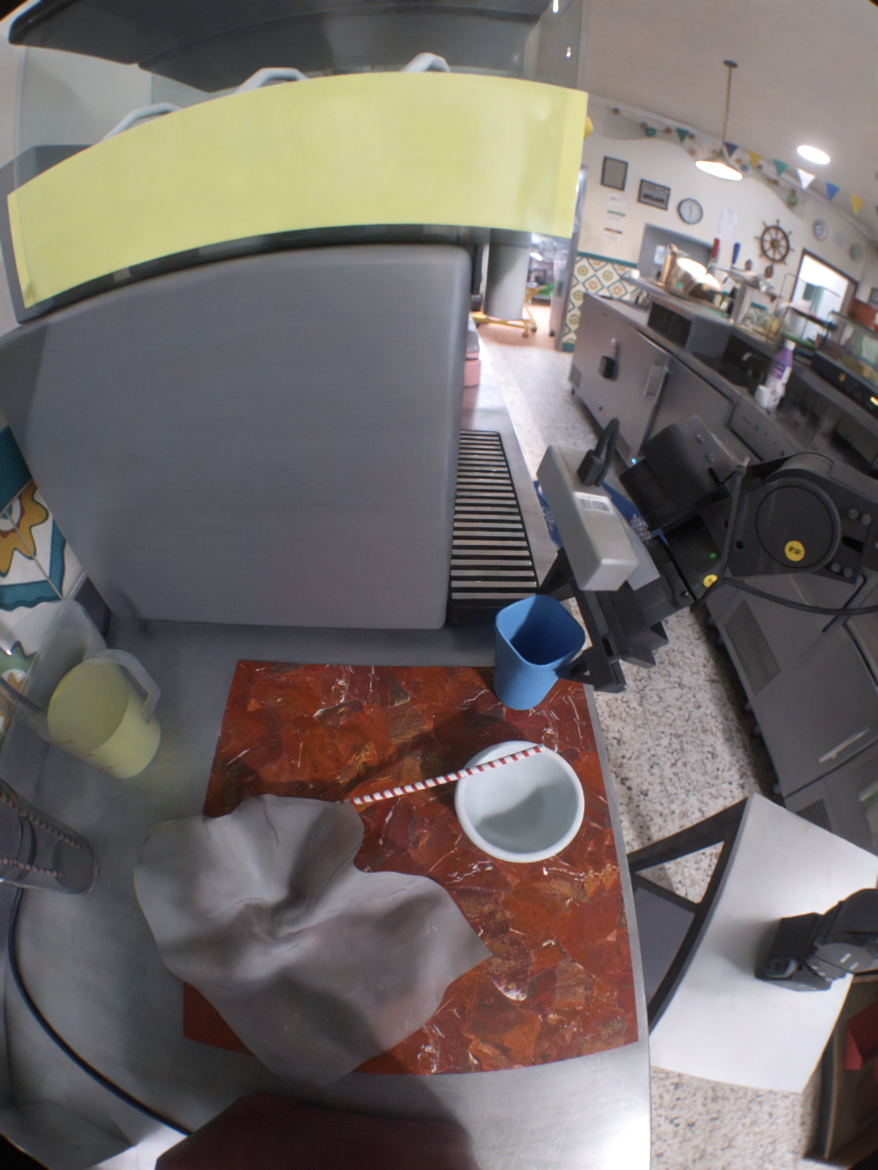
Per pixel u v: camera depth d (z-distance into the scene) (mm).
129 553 340
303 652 430
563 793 312
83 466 266
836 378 1071
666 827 1074
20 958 142
